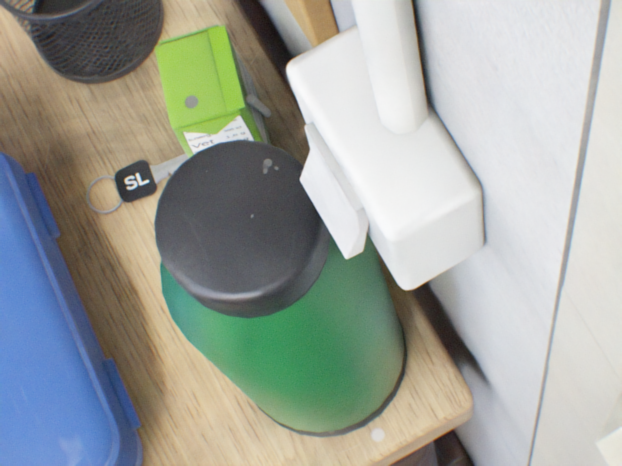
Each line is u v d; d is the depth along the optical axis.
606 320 0.359
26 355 0.730
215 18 0.851
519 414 0.716
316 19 0.544
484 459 1.252
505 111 0.339
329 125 0.443
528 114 0.316
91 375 0.729
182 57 0.716
